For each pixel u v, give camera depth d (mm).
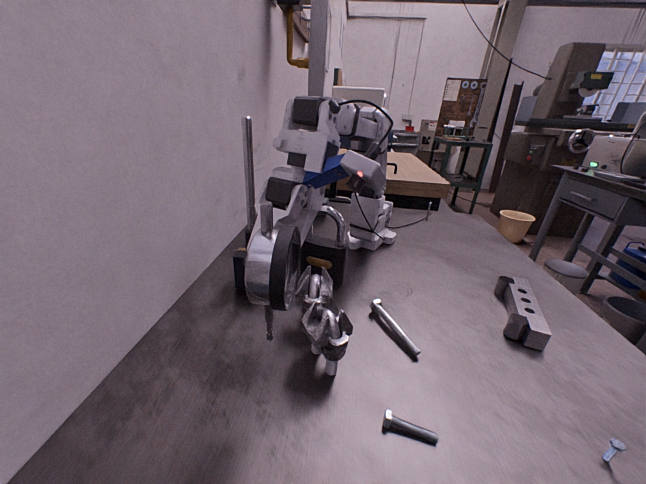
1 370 188
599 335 363
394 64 4116
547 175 2726
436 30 3907
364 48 4093
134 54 273
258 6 584
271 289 165
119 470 205
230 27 468
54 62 202
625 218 1345
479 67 4027
